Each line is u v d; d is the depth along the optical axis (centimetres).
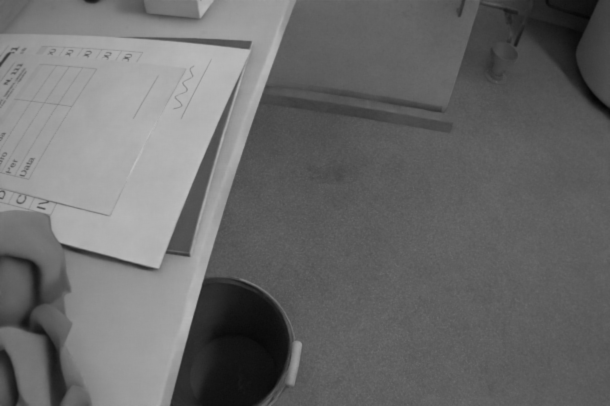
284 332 92.8
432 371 113.9
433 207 137.1
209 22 44.4
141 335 29.2
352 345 116.7
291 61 138.9
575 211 138.6
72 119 36.7
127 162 34.6
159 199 33.3
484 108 157.7
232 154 36.4
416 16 118.1
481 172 144.1
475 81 164.2
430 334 118.6
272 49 43.0
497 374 113.5
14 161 34.4
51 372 26.3
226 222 132.3
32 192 33.0
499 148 149.2
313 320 119.6
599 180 145.2
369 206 136.4
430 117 147.4
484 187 141.3
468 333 118.9
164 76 39.2
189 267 31.7
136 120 36.6
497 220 135.8
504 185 142.1
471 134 151.5
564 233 134.5
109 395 27.1
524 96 162.2
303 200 136.6
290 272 125.7
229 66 40.1
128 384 27.6
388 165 143.7
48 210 32.5
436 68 131.8
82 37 42.3
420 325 119.7
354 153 145.4
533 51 176.0
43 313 25.8
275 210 134.7
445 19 117.0
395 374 113.4
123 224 32.2
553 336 118.6
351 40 128.8
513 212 137.4
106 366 28.0
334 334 118.0
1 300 25.6
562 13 182.0
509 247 131.6
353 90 145.0
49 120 36.6
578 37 184.6
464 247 131.1
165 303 30.4
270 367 112.8
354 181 140.4
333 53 133.9
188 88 38.7
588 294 124.8
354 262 127.8
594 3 172.7
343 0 117.8
